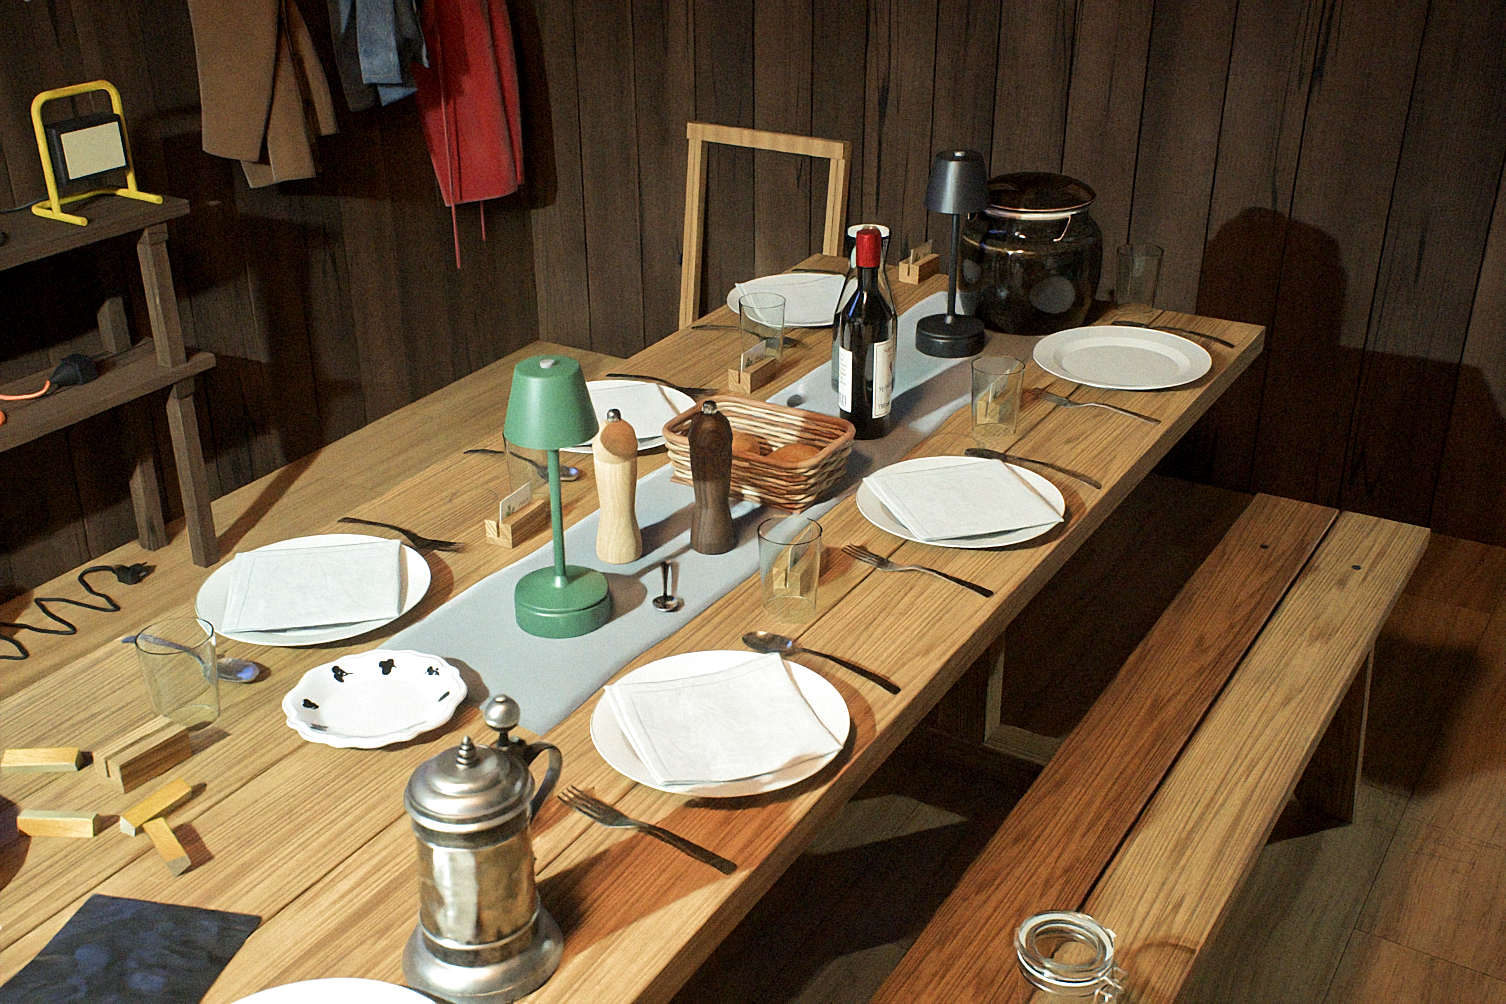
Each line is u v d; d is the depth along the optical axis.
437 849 1.381
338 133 4.128
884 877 2.753
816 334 2.849
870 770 1.775
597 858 1.593
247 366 4.037
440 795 1.369
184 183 3.765
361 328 4.342
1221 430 3.981
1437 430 3.728
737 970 2.564
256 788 1.705
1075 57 3.826
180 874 1.588
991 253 2.769
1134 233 3.909
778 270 4.458
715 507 2.110
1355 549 2.773
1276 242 3.750
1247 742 2.283
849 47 4.107
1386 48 3.495
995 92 3.963
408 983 1.445
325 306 4.212
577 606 1.942
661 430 2.426
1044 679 3.284
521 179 4.477
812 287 3.024
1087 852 2.074
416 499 2.293
